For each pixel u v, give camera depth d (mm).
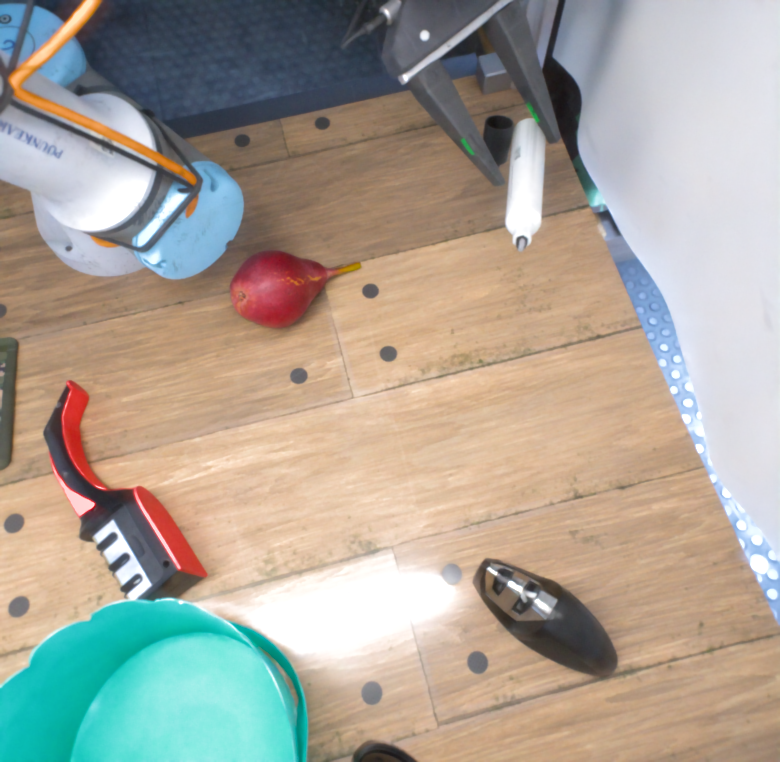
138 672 586
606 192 729
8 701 483
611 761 559
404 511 628
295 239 729
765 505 593
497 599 579
